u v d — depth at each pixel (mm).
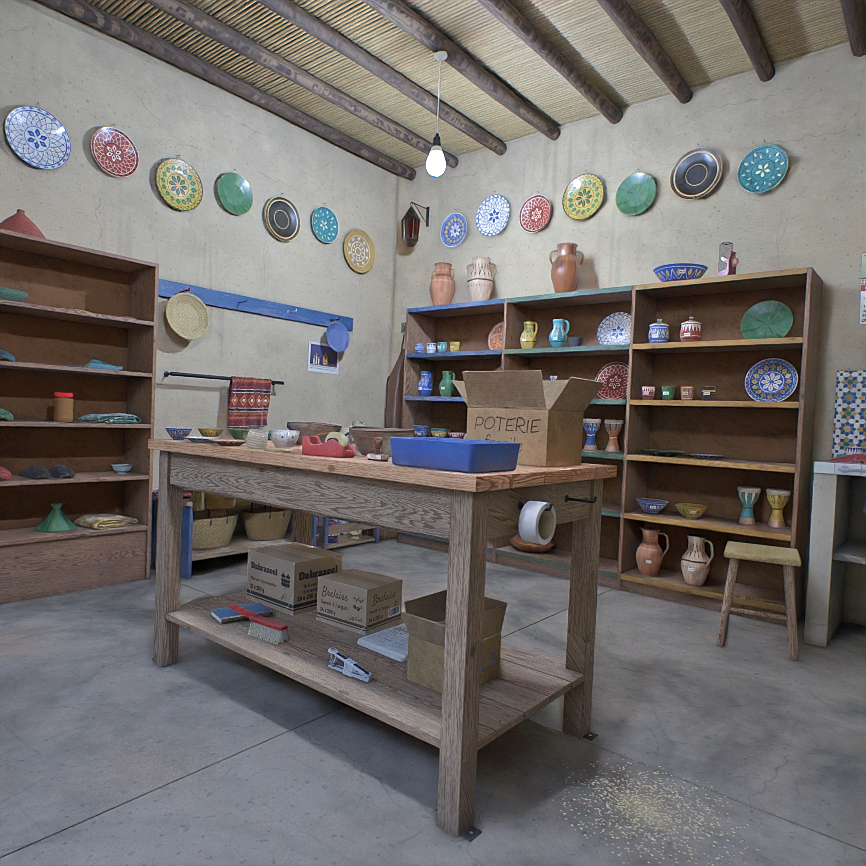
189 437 2259
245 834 1428
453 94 3967
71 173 3359
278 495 1895
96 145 3423
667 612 3289
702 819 1555
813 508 2883
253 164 4209
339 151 4777
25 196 3201
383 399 5287
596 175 4145
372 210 5074
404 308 5225
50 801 1516
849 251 3253
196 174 3866
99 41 3432
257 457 1898
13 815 1459
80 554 3214
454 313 4759
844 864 1415
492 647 1848
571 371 4244
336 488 1730
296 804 1545
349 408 4995
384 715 1612
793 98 3418
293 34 3403
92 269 3457
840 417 3263
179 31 3419
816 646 2862
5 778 1600
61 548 3143
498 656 1876
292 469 1852
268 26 3342
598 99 3793
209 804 1531
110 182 3514
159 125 3709
